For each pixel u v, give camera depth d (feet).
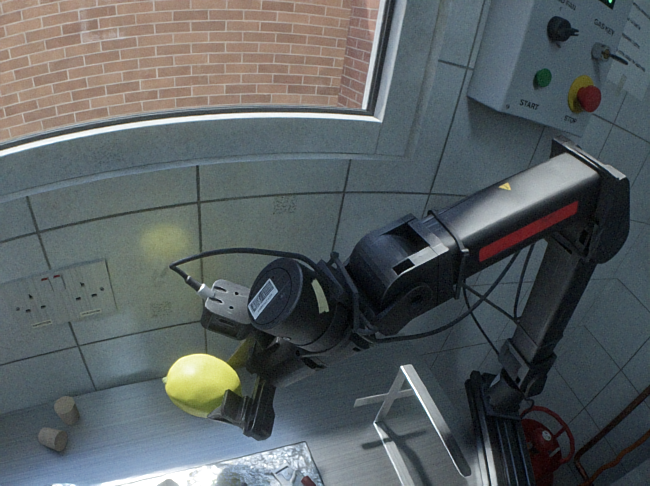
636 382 2.898
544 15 0.823
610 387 3.215
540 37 0.904
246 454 1.981
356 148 1.528
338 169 1.529
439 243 0.933
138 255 1.614
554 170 0.873
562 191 0.842
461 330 2.798
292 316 0.963
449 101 1.327
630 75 1.180
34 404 2.121
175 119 1.276
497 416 2.025
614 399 3.190
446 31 1.054
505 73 1.069
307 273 0.965
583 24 0.832
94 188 1.308
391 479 1.936
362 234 1.858
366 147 1.533
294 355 1.223
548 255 1.238
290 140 1.436
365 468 1.966
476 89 1.237
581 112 1.198
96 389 2.195
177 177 1.382
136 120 1.258
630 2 0.695
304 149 1.485
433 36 1.118
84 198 1.326
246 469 1.933
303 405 2.168
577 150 0.842
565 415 3.877
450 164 1.608
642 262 2.530
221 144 1.381
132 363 2.125
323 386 2.251
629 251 2.539
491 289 1.303
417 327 2.614
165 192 1.419
